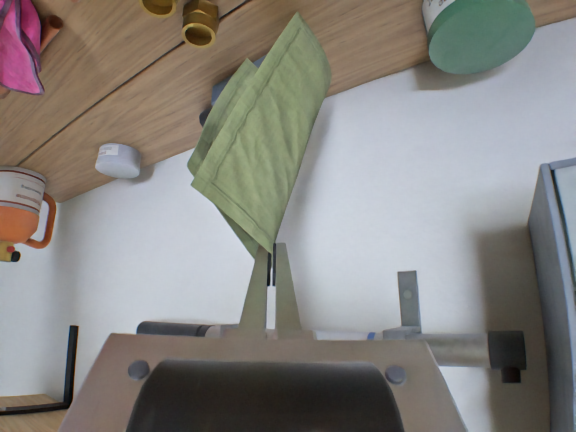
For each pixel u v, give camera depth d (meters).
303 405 0.064
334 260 0.326
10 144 0.466
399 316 0.280
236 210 0.182
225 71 0.333
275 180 0.209
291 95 0.225
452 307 0.258
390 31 0.281
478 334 0.215
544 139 0.246
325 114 0.374
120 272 0.536
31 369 0.673
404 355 0.102
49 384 0.608
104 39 0.284
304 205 0.361
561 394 0.147
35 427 0.424
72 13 0.252
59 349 0.609
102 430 0.075
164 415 0.060
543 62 0.256
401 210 0.300
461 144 0.283
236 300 0.384
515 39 0.225
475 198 0.267
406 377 0.095
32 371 0.668
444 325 0.258
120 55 0.305
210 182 0.173
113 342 0.100
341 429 0.060
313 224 0.349
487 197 0.262
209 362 0.078
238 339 0.105
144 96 0.370
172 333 0.370
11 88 0.315
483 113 0.278
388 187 0.312
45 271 0.726
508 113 0.266
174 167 0.516
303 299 0.335
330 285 0.322
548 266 0.163
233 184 0.185
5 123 0.409
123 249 0.546
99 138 0.461
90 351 0.540
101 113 0.400
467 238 0.264
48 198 0.634
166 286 0.460
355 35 0.287
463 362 0.212
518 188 0.250
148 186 0.546
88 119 0.412
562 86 0.244
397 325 0.279
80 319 0.582
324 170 0.357
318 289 0.328
